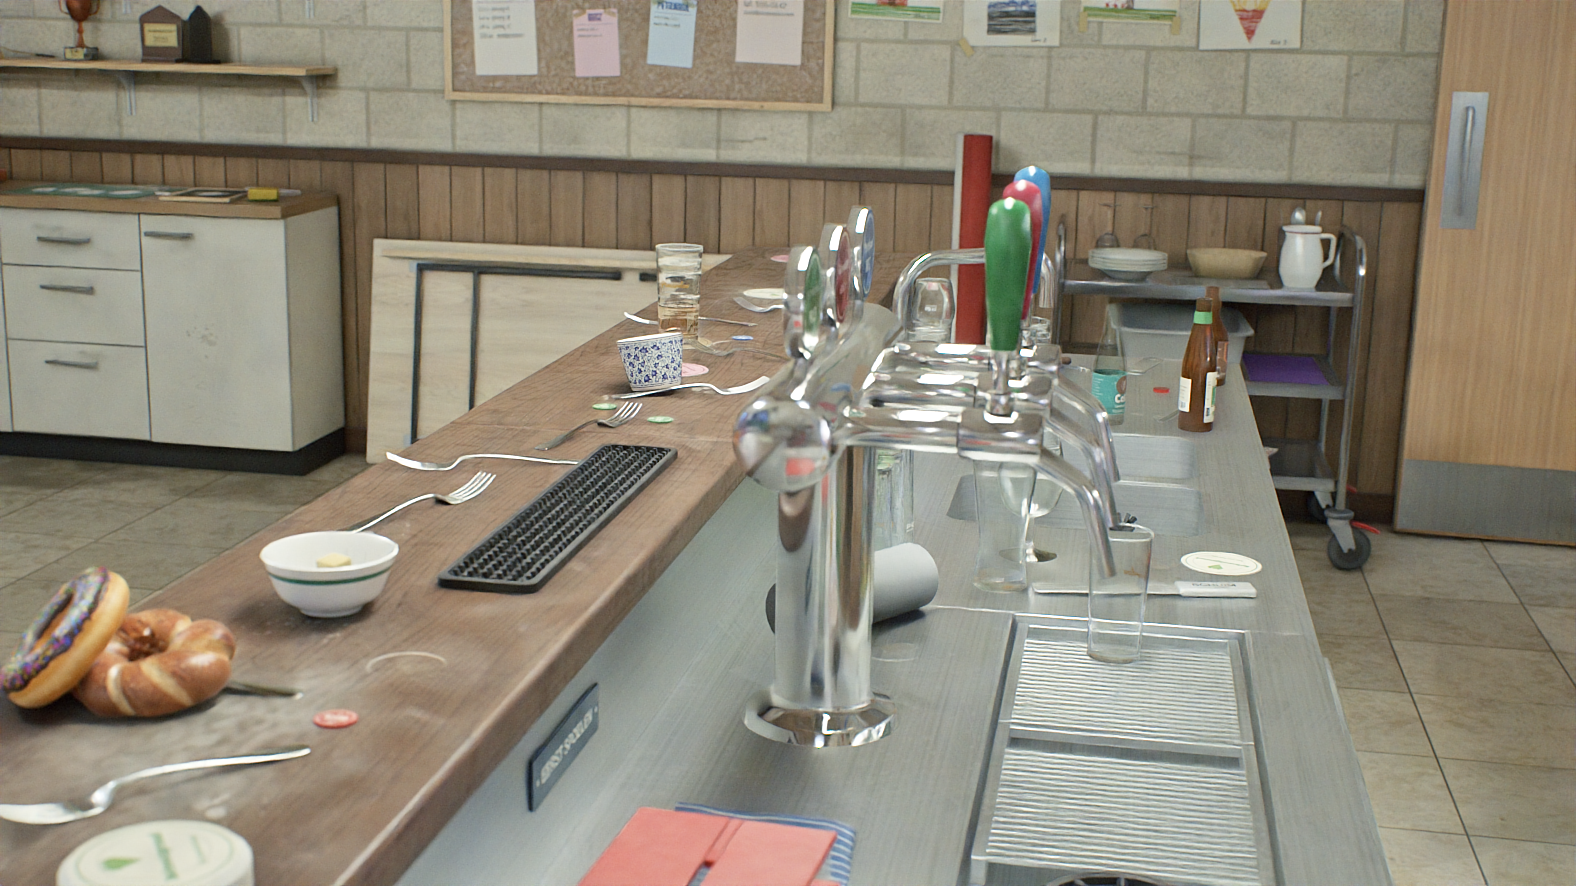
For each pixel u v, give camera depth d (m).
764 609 2.062
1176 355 5.382
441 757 1.181
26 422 6.263
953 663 1.904
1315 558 5.521
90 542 5.402
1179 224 5.853
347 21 6.214
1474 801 3.823
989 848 1.505
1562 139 5.451
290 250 5.994
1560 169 5.469
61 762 1.161
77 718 1.231
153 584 5.031
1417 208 5.713
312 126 6.315
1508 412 5.648
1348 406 5.300
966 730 1.728
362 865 1.038
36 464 6.277
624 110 6.106
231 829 1.073
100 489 5.980
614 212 6.178
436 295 6.300
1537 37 5.408
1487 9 5.424
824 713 1.703
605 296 6.197
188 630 1.269
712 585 1.971
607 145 6.142
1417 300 5.640
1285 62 5.700
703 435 2.083
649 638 1.710
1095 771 1.662
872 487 1.683
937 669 1.886
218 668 1.248
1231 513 2.505
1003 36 5.832
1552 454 5.644
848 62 5.941
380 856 1.060
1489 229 5.550
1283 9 5.665
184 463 6.266
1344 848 1.499
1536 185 5.494
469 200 6.261
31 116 6.494
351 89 6.264
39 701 1.224
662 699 1.777
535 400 2.246
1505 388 5.635
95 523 5.596
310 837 1.065
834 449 1.455
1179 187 5.819
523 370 6.265
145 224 6.029
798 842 1.195
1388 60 5.645
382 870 1.065
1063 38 5.805
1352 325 5.257
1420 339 5.663
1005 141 5.904
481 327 6.280
